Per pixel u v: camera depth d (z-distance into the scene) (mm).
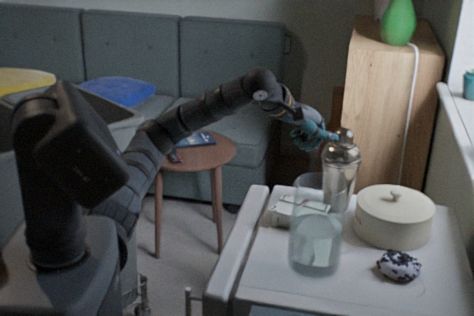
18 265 710
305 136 1203
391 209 1201
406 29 2078
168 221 2878
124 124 1756
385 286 1082
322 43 3364
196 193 2958
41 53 3531
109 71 3478
